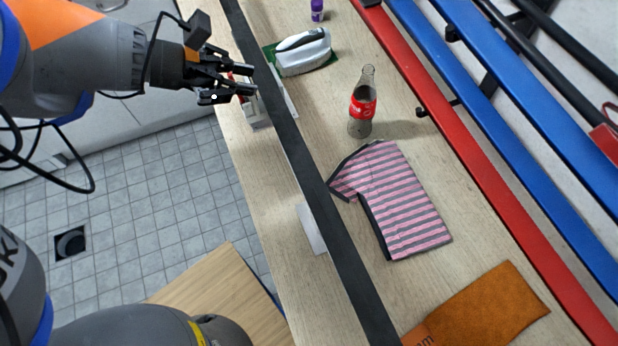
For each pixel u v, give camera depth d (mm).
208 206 1754
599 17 436
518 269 681
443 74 656
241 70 633
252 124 861
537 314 637
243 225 1702
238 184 1806
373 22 706
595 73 432
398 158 792
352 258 570
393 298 665
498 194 546
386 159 790
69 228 1729
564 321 636
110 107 1643
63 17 457
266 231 737
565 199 541
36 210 1782
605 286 486
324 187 637
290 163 665
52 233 1720
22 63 352
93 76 493
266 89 758
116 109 1665
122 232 1708
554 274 492
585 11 449
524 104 414
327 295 672
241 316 767
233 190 1791
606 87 457
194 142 1939
